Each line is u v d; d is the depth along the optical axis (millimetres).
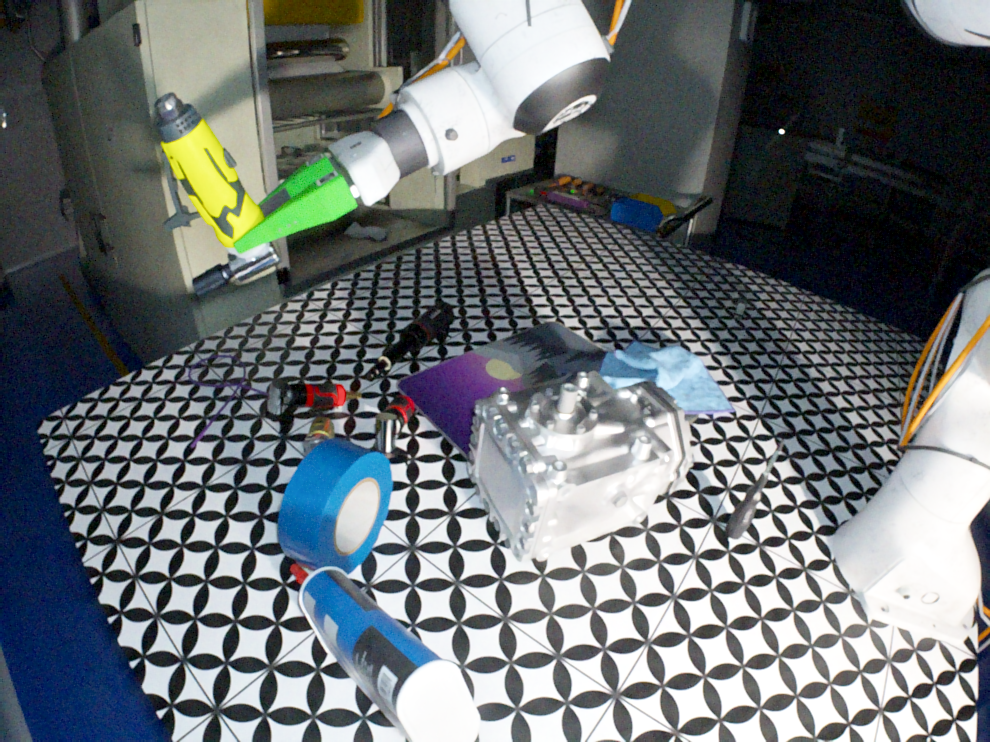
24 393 1998
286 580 490
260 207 419
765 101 6664
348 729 370
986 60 4215
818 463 661
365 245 1671
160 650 403
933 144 5262
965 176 5117
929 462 399
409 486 614
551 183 2055
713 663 426
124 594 445
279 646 428
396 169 398
